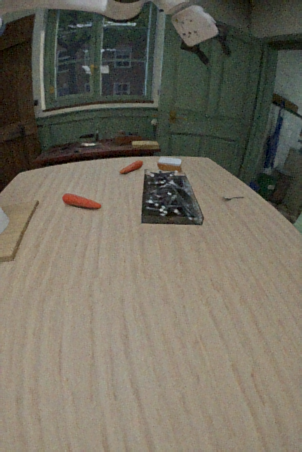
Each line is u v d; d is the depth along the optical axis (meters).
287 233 0.526
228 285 0.364
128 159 0.978
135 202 0.603
